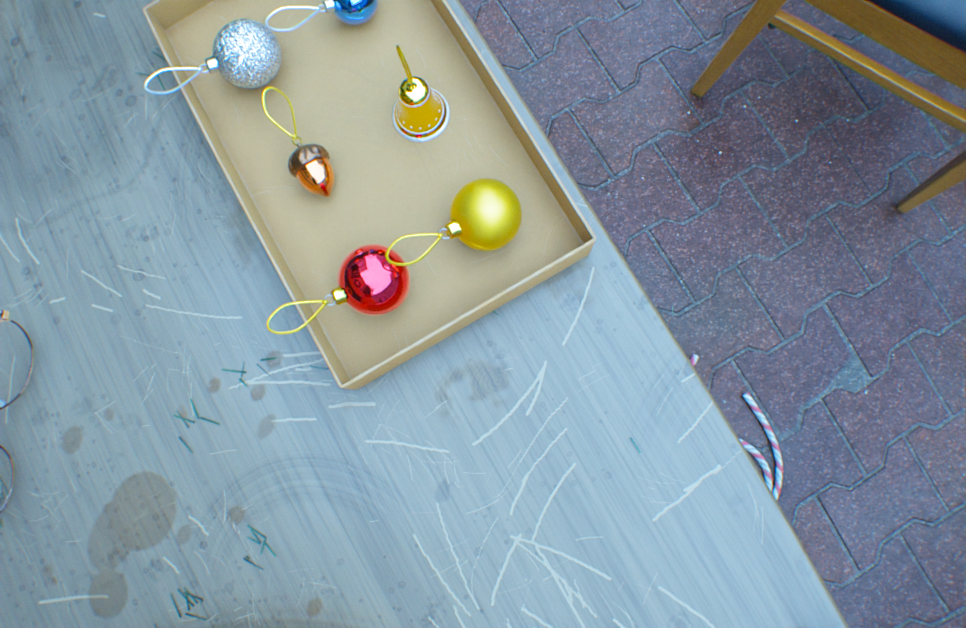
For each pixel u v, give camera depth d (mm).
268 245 381
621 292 386
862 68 960
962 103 1238
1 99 439
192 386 398
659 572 362
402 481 380
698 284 1229
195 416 395
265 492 385
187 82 414
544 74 1312
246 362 398
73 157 427
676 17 1307
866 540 1137
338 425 388
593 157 1279
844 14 893
